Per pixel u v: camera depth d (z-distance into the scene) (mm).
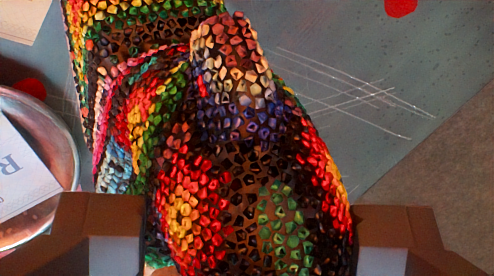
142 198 210
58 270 191
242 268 193
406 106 680
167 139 207
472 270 196
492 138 1915
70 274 195
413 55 659
